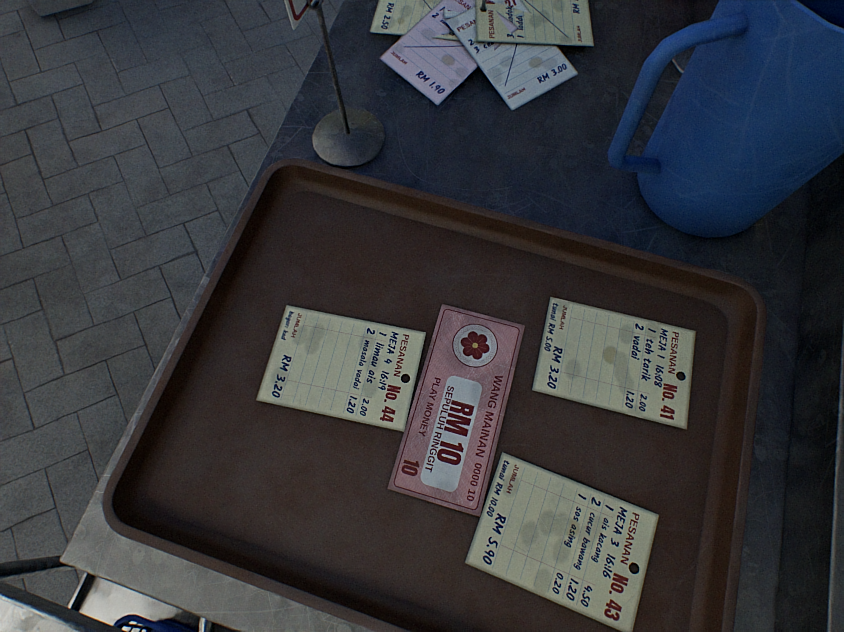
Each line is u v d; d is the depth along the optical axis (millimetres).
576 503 361
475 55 494
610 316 407
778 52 276
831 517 316
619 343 400
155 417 373
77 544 360
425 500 364
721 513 353
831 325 369
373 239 435
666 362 394
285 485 369
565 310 410
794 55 270
